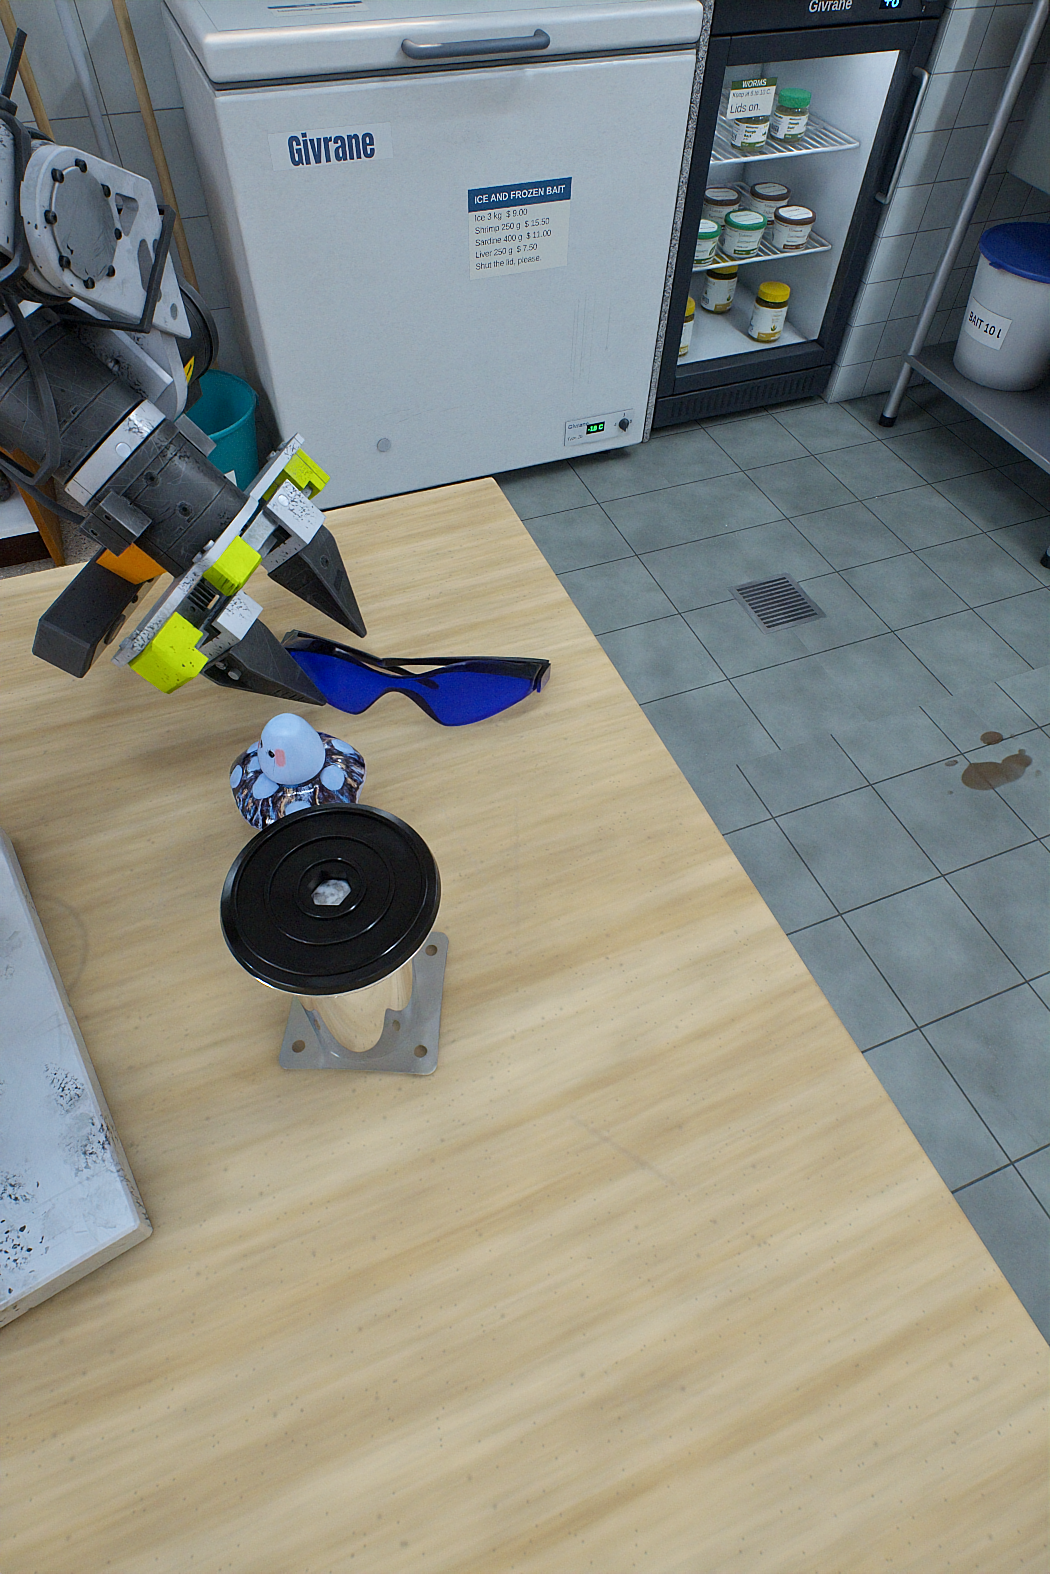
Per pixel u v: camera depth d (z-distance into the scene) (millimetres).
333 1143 347
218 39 1277
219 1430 291
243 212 1448
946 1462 291
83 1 1659
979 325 1964
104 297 349
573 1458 289
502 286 1701
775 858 1455
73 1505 279
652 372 2052
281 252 1513
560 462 2133
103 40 1709
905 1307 318
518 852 432
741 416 2281
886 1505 284
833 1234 332
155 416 399
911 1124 1198
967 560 1944
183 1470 285
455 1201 336
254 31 1297
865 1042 1267
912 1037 1273
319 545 472
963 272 2172
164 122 1837
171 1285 316
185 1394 297
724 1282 322
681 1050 374
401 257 1592
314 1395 298
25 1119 332
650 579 1877
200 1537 275
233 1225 329
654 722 1630
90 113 1659
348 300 1613
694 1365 306
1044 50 1824
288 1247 325
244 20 1327
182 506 402
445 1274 321
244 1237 326
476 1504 282
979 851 1474
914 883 1432
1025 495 2100
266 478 450
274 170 1420
